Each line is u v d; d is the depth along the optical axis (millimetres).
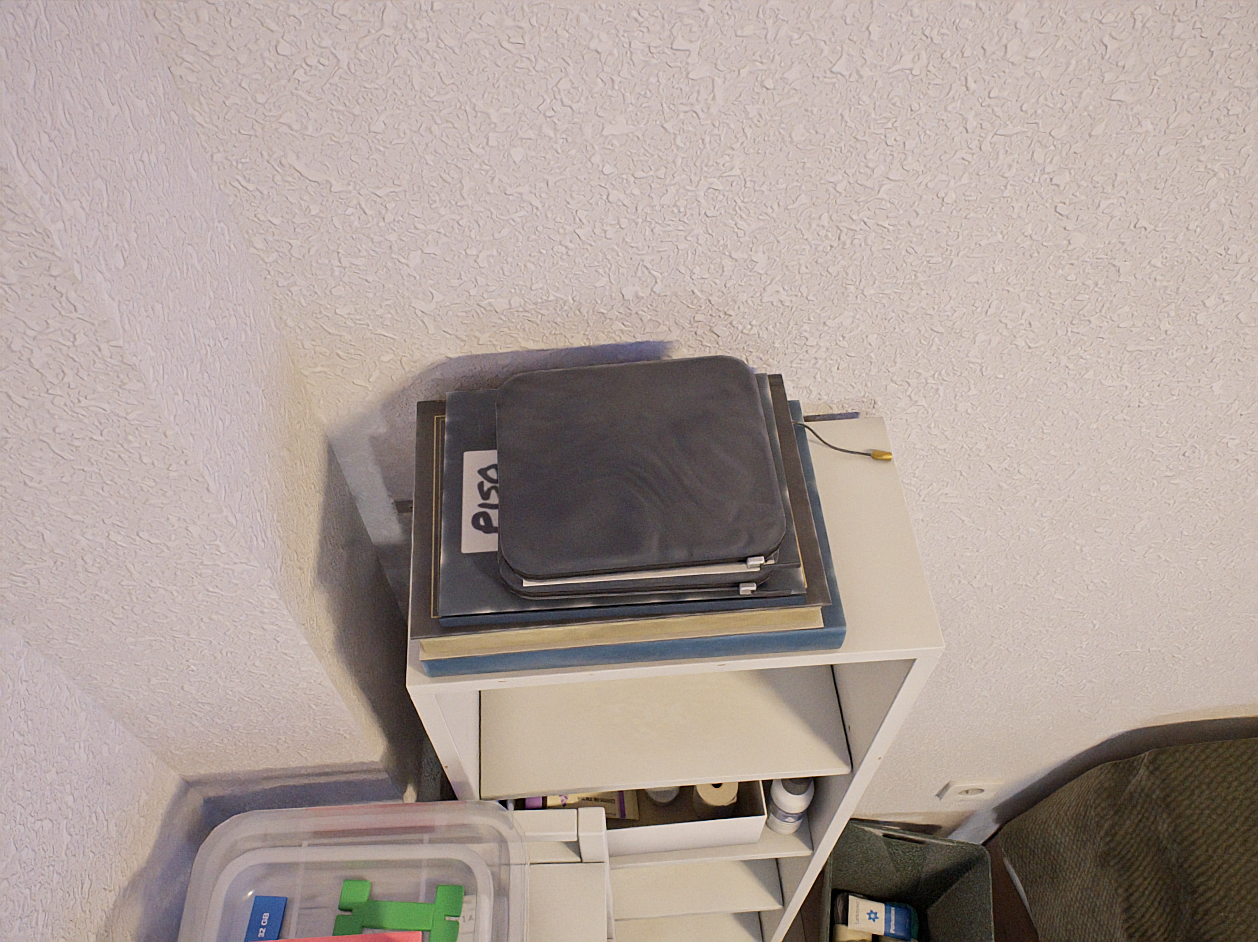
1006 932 1905
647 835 1097
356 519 892
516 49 550
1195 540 1050
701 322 734
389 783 971
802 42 559
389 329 718
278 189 614
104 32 477
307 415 760
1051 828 1613
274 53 544
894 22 553
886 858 1856
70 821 731
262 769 915
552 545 617
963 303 737
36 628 673
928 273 710
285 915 944
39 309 444
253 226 636
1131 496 972
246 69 550
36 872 687
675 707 968
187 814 925
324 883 957
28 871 678
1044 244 696
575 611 646
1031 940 1795
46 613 658
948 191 651
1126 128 623
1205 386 839
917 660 727
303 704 806
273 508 663
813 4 541
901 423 852
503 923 917
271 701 797
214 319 583
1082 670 1314
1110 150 635
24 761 679
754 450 650
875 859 1868
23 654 684
